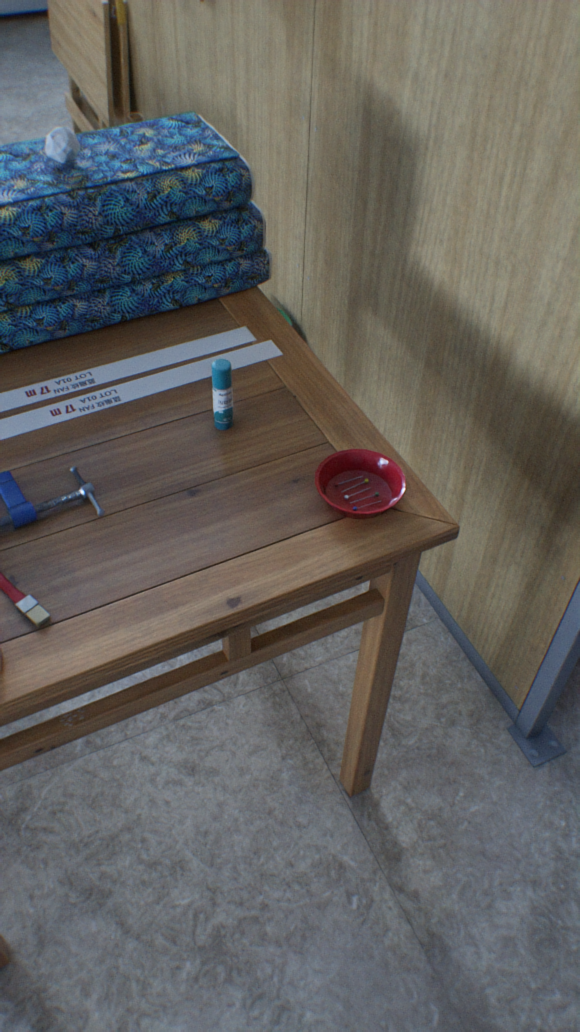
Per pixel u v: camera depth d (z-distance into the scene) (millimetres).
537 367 1326
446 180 1399
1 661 907
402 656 1852
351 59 1557
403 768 1677
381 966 1436
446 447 1662
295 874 1535
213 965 1431
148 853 1554
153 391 1223
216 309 1365
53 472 1110
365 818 1607
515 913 1499
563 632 1479
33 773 1652
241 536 1043
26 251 1173
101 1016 1377
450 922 1486
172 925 1472
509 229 1288
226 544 1034
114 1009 1384
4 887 1508
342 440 1163
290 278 2130
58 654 923
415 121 1430
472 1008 1397
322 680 1807
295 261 2069
